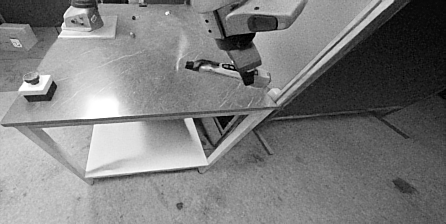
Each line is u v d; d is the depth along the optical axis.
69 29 0.781
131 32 0.831
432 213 1.043
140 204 1.015
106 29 0.815
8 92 1.656
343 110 1.347
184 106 0.483
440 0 0.636
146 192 1.063
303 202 1.058
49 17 2.583
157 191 1.070
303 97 1.094
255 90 0.547
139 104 0.481
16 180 1.083
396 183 1.168
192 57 0.682
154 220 0.961
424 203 1.083
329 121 1.553
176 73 0.598
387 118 1.610
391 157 1.311
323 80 0.966
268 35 0.552
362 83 1.050
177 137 1.117
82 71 0.584
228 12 0.191
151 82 0.555
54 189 1.054
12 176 1.100
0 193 1.027
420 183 1.174
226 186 1.108
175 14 1.049
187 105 0.486
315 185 1.136
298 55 0.454
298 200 1.065
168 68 0.618
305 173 1.192
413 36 0.773
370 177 1.191
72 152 1.235
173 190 1.078
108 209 0.990
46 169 1.140
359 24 0.314
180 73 0.599
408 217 1.022
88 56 0.655
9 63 1.913
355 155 1.311
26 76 0.437
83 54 0.665
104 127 1.151
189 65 0.348
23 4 2.399
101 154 1.010
